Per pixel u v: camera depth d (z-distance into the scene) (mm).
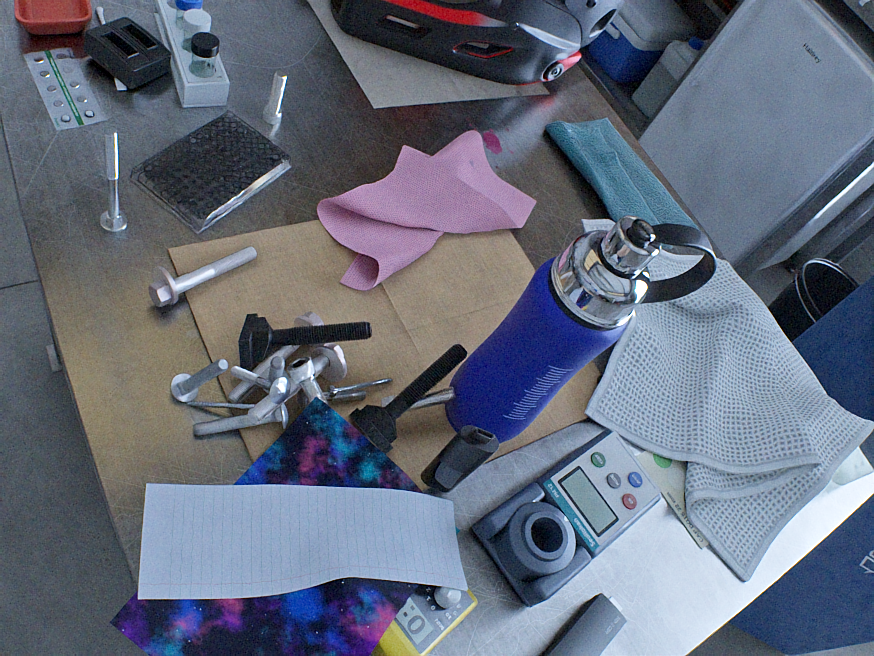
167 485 460
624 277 401
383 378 562
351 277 602
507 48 804
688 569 571
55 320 493
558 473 539
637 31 2084
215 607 428
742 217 1821
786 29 1576
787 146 1660
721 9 1945
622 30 2129
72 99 606
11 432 1168
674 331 718
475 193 683
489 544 512
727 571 584
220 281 556
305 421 504
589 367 646
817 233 2235
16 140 562
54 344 1202
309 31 778
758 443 636
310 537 467
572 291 410
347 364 557
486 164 740
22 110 580
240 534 459
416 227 653
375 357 570
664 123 1954
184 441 481
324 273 597
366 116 732
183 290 528
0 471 1127
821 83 1542
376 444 503
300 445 502
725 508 614
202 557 442
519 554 488
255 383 492
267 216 614
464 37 785
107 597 1088
